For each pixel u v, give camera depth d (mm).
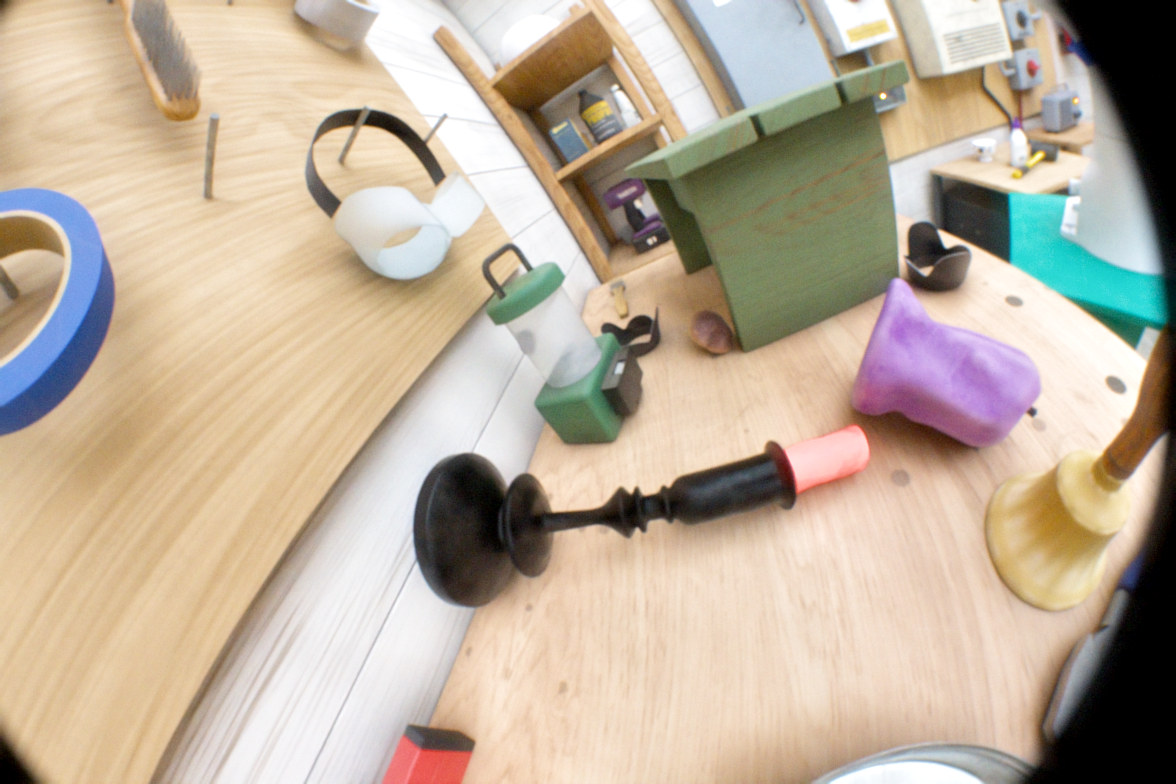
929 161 474
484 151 540
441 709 158
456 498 200
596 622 173
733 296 251
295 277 180
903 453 114
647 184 424
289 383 163
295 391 165
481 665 182
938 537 70
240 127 147
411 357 251
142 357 90
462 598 177
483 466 246
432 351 272
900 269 192
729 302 258
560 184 739
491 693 158
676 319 415
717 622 130
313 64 213
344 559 171
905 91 381
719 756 69
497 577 201
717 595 143
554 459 344
